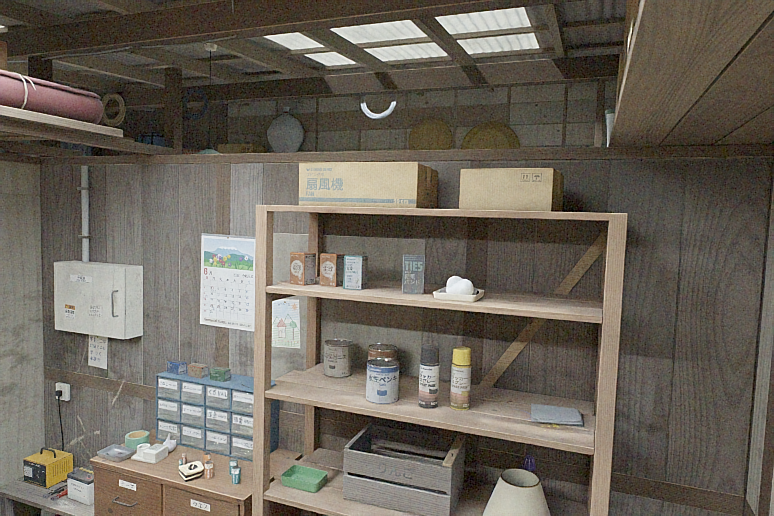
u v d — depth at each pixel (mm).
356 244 2152
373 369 1759
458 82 3531
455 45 3233
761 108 1154
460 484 1900
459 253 2003
